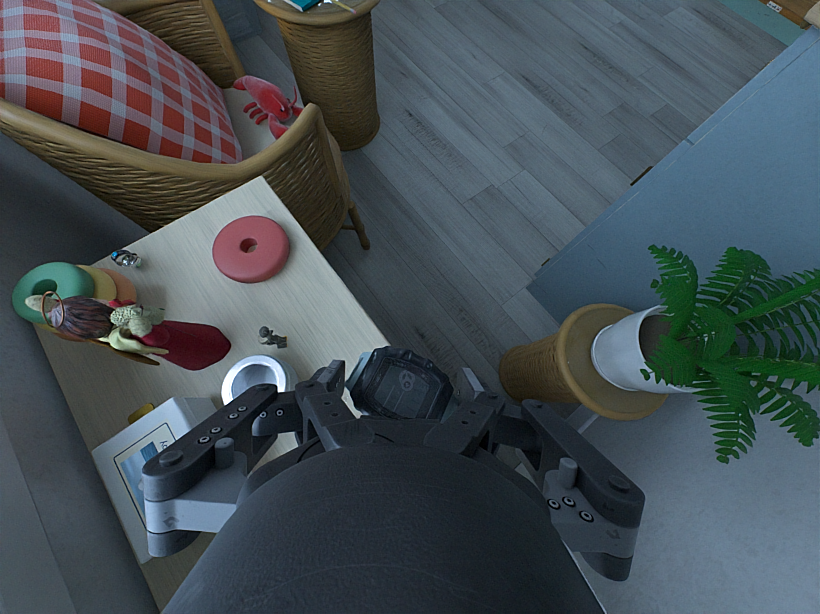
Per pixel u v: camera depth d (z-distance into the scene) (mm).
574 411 988
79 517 305
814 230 436
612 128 1390
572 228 1212
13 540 240
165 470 75
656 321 505
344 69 978
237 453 95
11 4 445
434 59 1477
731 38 1634
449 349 1037
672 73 1525
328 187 722
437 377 158
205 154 587
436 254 1148
